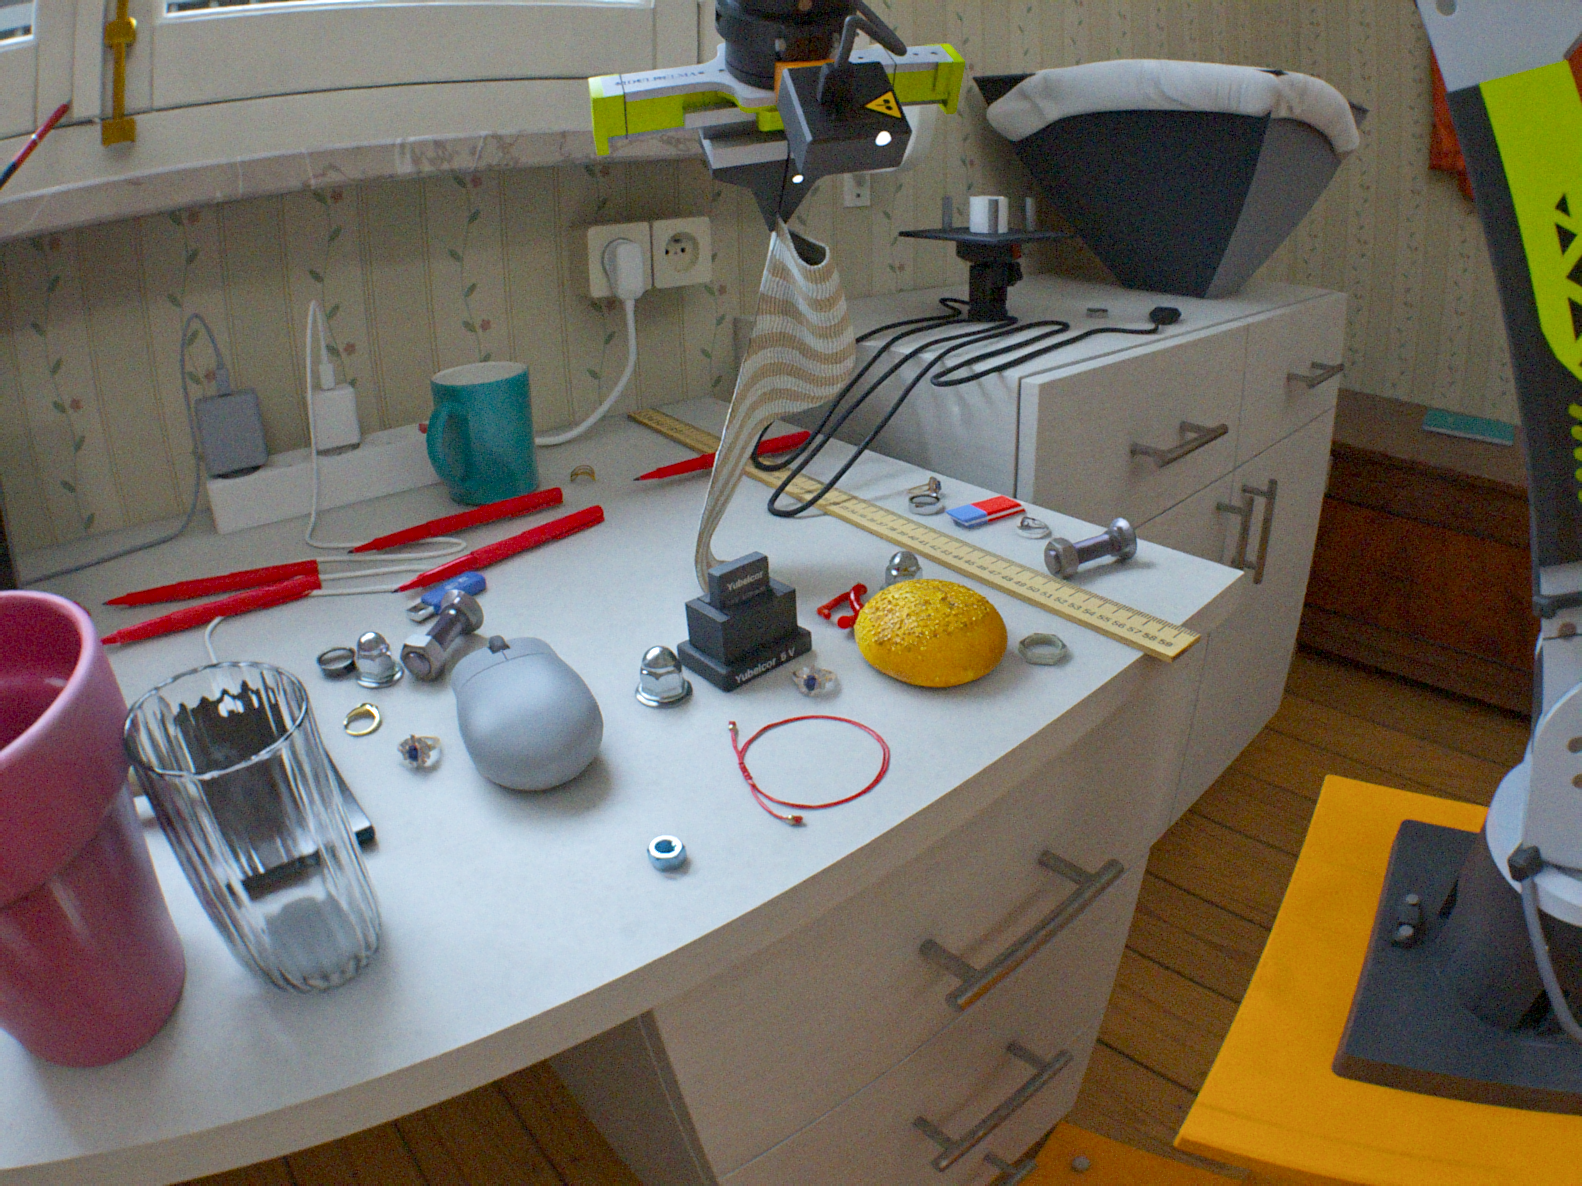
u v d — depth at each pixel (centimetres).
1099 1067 79.4
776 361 51.4
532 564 52.6
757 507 62.7
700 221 83.4
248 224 57.3
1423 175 170.2
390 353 68.7
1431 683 143.8
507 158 61.7
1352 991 24.1
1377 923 26.1
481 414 59.7
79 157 48.0
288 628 41.9
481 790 31.3
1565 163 16.7
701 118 39.0
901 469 70.5
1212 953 95.4
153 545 50.0
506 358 76.8
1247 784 130.2
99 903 13.9
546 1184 60.1
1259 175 90.7
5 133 42.2
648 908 26.0
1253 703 124.8
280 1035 17.0
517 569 51.8
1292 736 141.6
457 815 29.5
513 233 74.9
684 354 90.5
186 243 53.7
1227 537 99.5
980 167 116.6
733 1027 30.0
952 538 56.2
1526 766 23.8
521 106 77.2
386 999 19.9
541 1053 20.9
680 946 24.4
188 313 54.9
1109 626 44.6
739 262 93.1
